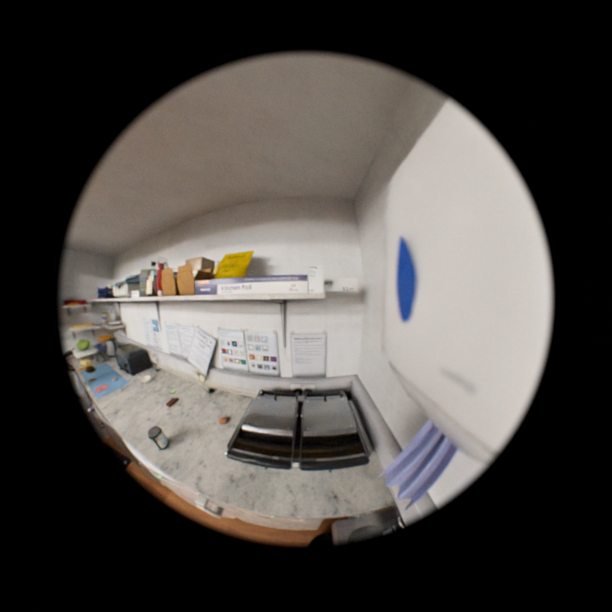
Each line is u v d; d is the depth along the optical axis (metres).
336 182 0.516
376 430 0.298
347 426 0.329
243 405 0.592
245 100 0.119
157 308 0.677
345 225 0.649
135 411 0.252
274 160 0.375
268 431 0.317
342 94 0.115
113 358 0.505
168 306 0.689
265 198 0.637
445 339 0.053
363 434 0.326
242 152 0.306
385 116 0.152
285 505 0.127
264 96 0.119
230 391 0.692
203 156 0.267
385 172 0.300
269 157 0.355
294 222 0.654
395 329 0.110
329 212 0.648
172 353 0.700
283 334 0.664
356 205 0.621
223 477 0.179
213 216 0.659
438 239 0.057
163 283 0.402
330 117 0.192
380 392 0.402
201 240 0.666
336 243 0.655
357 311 0.666
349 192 0.584
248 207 0.654
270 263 0.665
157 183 0.281
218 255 0.668
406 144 0.166
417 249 0.079
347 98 0.125
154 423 0.261
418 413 0.197
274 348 0.679
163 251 0.675
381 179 0.336
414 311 0.083
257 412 0.397
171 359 0.657
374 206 0.437
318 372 0.679
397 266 0.102
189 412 0.423
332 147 0.313
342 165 0.401
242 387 0.648
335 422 0.355
